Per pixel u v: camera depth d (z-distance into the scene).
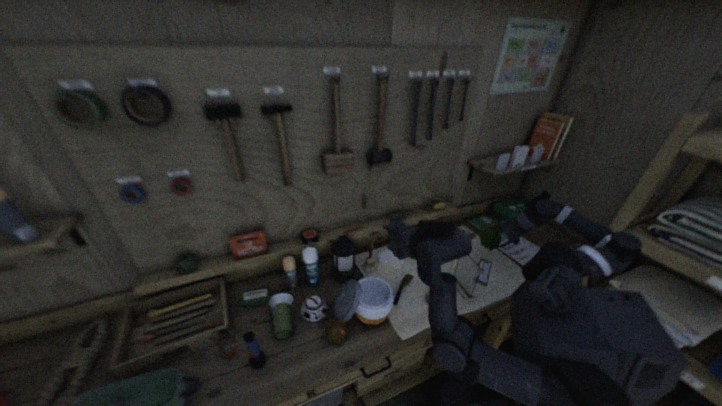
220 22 0.785
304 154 1.036
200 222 1.010
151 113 0.785
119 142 0.790
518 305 0.766
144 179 0.864
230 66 0.802
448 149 1.319
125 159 0.817
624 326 0.623
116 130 0.773
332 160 1.018
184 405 0.789
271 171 1.019
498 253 1.382
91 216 0.870
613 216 1.325
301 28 0.836
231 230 1.078
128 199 0.841
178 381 0.767
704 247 0.853
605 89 1.253
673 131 0.823
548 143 1.398
